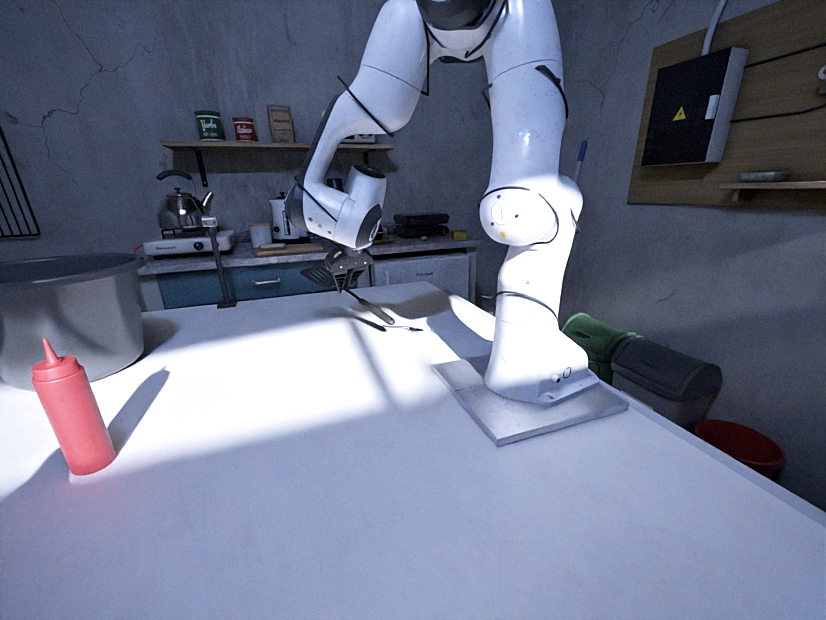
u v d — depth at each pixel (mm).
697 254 1439
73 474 525
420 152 2049
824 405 1152
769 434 1301
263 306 1274
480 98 2073
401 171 2045
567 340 674
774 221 1202
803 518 433
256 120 1726
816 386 1164
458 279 1756
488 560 393
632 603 350
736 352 1361
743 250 1294
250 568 390
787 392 1235
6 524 450
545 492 478
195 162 1694
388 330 1033
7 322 658
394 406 673
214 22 1561
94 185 1591
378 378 774
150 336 1030
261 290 1504
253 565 394
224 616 347
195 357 893
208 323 1121
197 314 1207
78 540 427
